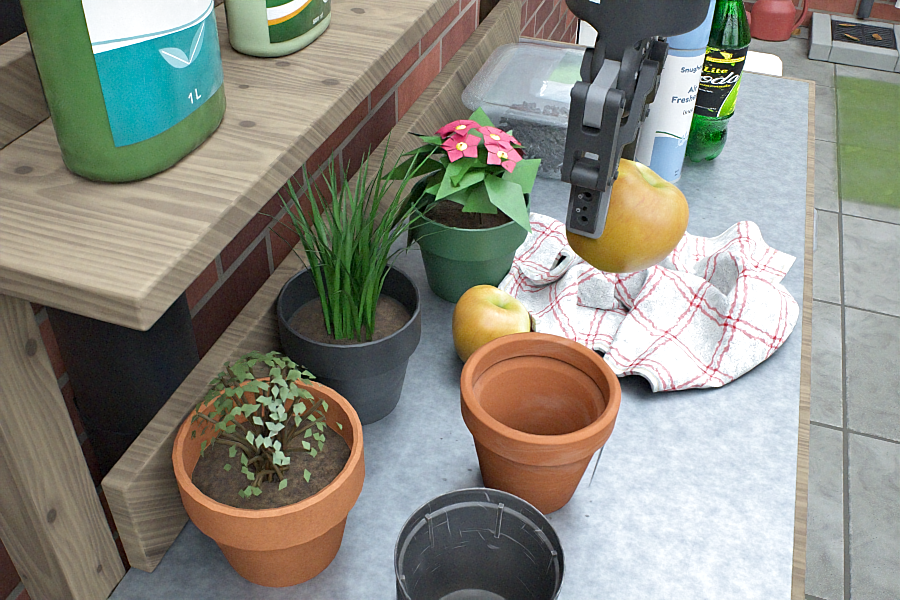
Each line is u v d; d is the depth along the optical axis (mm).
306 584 594
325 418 571
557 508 643
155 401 729
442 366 766
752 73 1265
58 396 491
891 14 3588
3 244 380
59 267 368
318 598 586
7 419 455
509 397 662
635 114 466
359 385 667
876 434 1885
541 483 605
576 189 489
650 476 674
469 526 561
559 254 793
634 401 737
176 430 586
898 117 3071
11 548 537
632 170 513
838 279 2322
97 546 560
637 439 703
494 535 563
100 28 370
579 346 637
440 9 638
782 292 822
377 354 644
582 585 598
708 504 654
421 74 1562
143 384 713
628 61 441
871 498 1747
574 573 605
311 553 569
